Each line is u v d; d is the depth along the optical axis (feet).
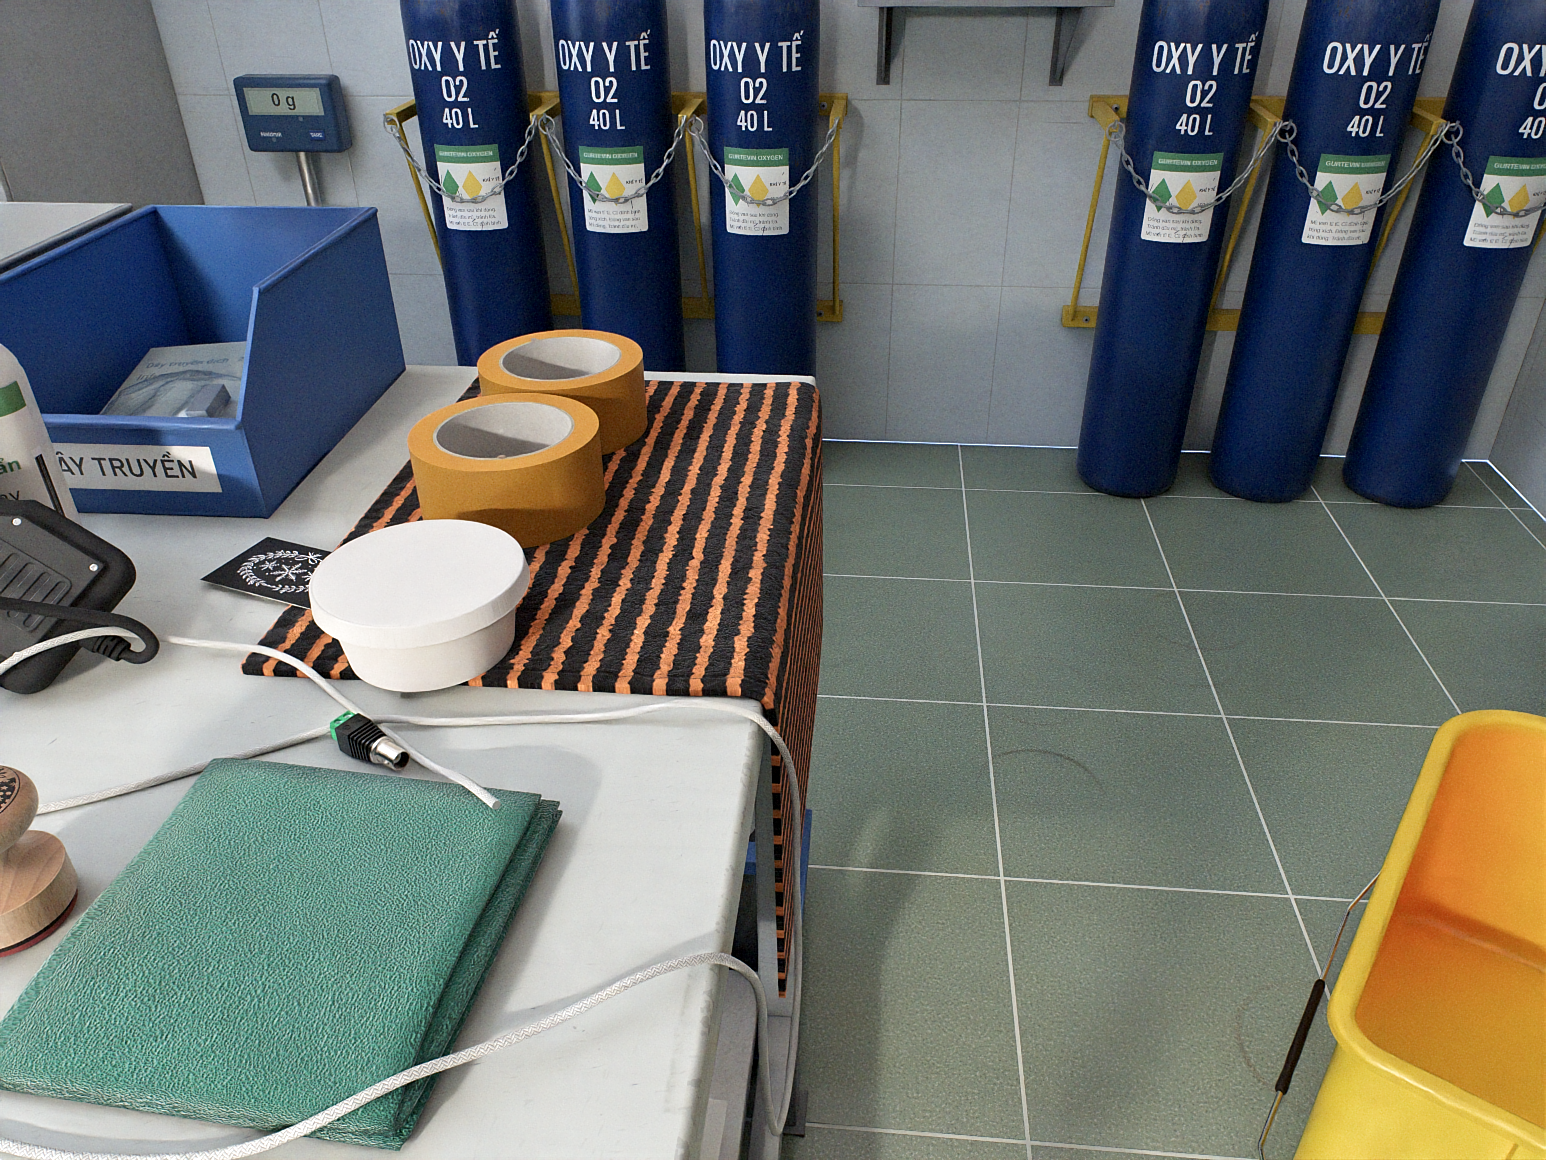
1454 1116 2.877
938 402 9.198
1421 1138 2.973
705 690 1.768
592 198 7.726
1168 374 7.987
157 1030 1.236
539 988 1.320
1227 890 5.298
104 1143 1.164
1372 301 8.461
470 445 2.306
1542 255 8.180
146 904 1.378
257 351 2.214
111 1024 1.243
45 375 2.413
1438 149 7.386
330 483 2.404
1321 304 7.624
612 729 1.713
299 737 1.684
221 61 8.327
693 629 1.909
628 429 2.497
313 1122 1.137
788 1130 4.300
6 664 1.731
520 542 2.130
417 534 1.899
